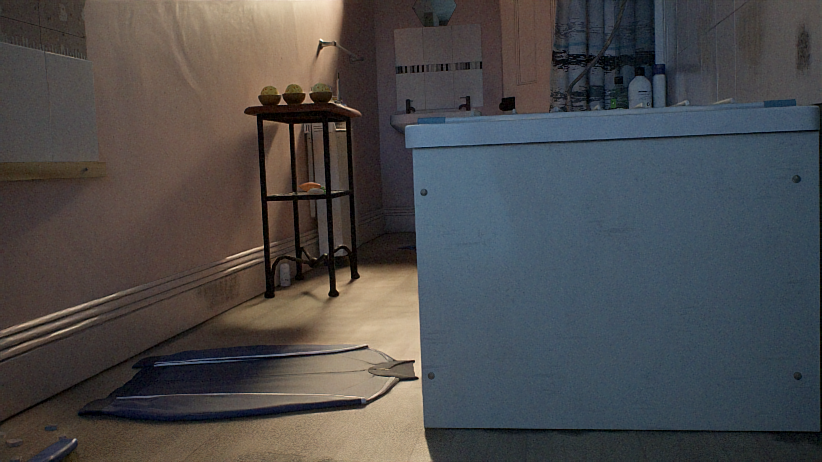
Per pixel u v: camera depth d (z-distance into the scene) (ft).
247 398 5.646
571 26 10.245
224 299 9.412
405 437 4.880
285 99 10.180
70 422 5.454
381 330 8.044
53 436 5.174
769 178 4.580
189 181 8.722
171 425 5.299
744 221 4.619
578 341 4.817
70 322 6.363
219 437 5.021
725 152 4.605
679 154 4.644
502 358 4.895
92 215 6.815
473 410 4.947
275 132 11.625
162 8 8.209
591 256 4.766
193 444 4.912
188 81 8.771
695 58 7.967
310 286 11.202
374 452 4.648
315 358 6.911
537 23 15.513
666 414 4.771
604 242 4.748
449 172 4.855
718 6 6.902
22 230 5.889
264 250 10.293
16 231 5.822
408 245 16.207
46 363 6.011
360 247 16.205
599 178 4.723
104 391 6.201
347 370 6.462
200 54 9.106
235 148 10.073
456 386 4.952
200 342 7.833
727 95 6.688
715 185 4.627
